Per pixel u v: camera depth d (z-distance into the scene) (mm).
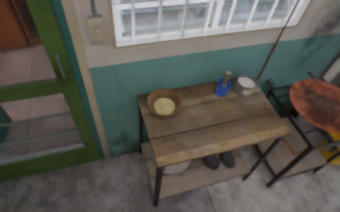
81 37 1105
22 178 1900
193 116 1433
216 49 1414
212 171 1878
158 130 1355
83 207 1795
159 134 1339
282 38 1505
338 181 2060
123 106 1575
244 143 1337
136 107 1623
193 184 1803
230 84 1512
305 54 1711
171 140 1320
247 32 1385
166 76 1471
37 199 1808
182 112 1446
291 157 1950
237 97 1553
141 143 2005
